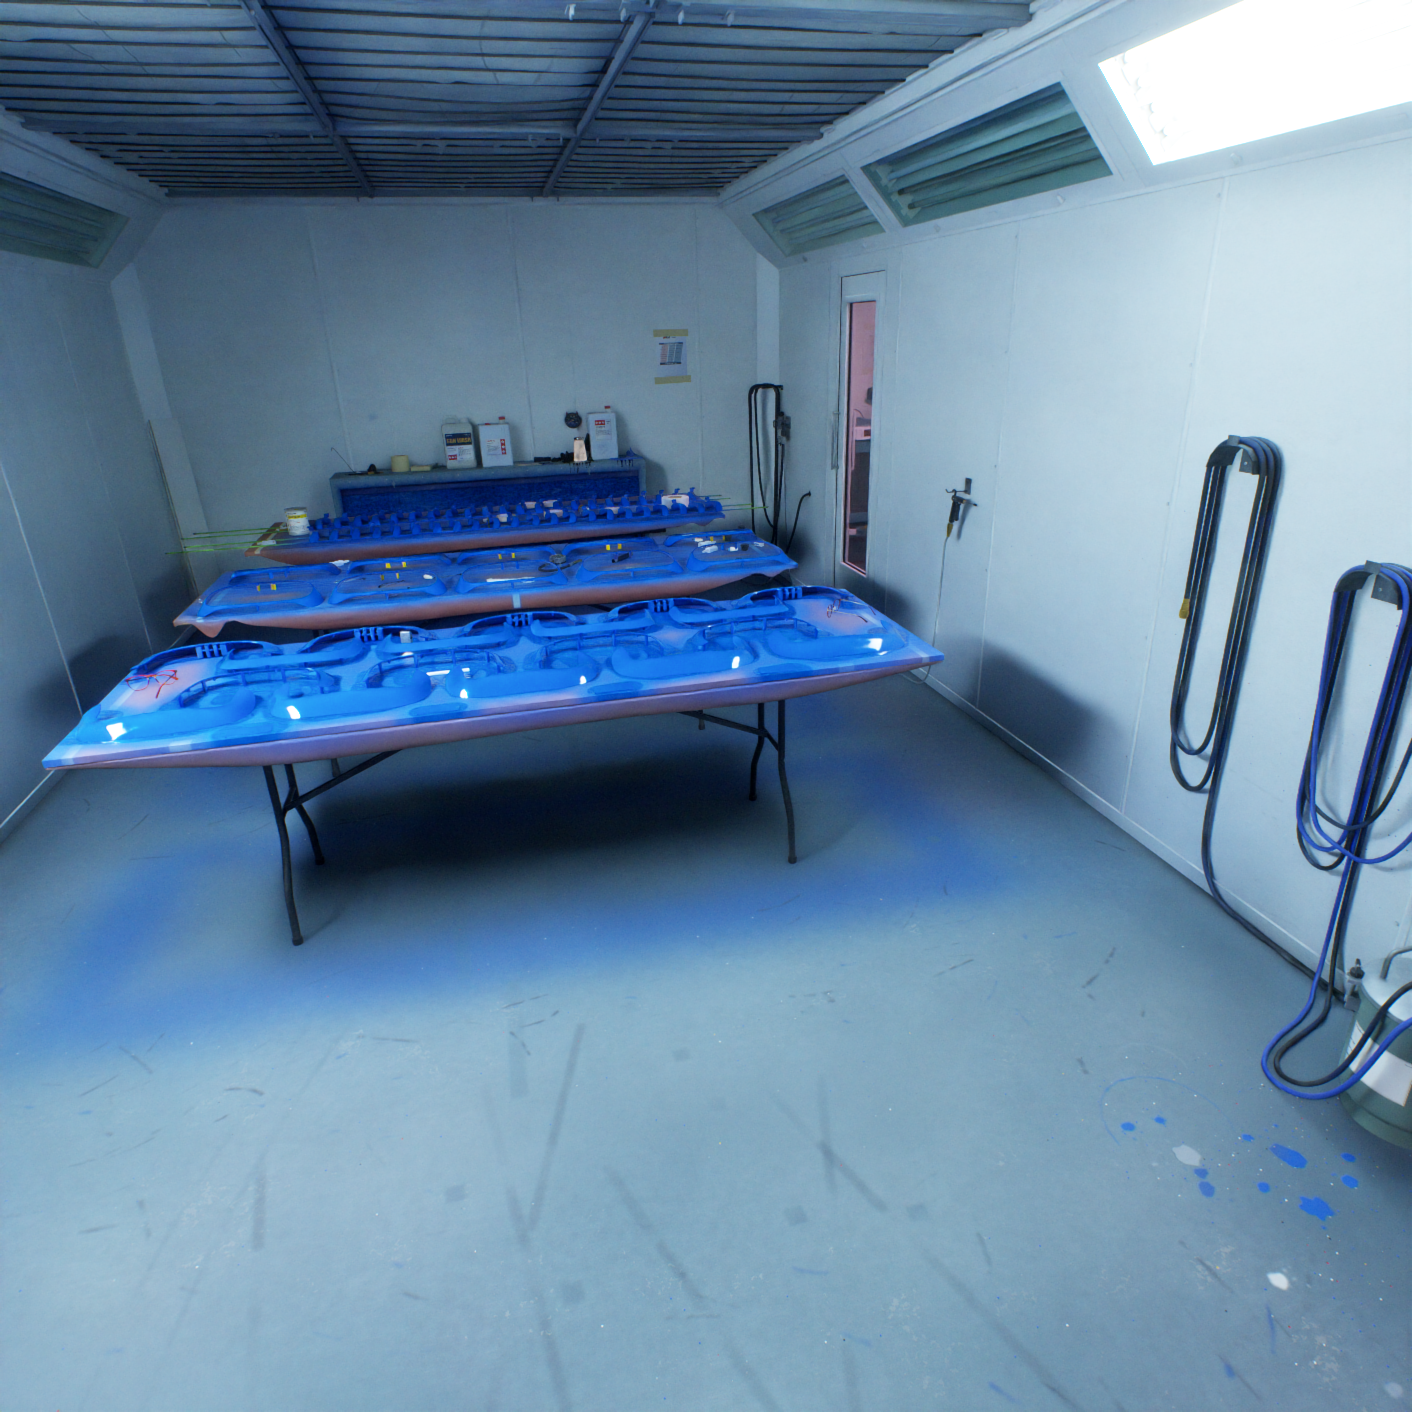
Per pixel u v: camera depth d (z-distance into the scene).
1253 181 2.396
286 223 5.341
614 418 6.027
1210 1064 2.204
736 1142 2.036
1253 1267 1.732
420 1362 1.619
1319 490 2.317
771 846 3.194
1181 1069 2.192
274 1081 2.247
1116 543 3.091
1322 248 2.229
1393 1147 1.970
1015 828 3.255
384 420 5.855
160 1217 1.906
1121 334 2.945
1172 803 2.978
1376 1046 1.945
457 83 3.066
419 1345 1.646
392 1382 1.589
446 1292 1.736
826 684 2.690
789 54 2.869
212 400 5.582
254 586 3.787
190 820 3.502
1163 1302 1.676
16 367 3.965
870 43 2.757
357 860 3.194
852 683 2.715
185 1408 1.561
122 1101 2.203
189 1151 2.060
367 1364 1.619
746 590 6.333
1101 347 3.045
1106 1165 1.950
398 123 3.630
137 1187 1.976
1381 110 1.996
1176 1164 1.947
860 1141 2.028
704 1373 1.587
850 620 3.091
